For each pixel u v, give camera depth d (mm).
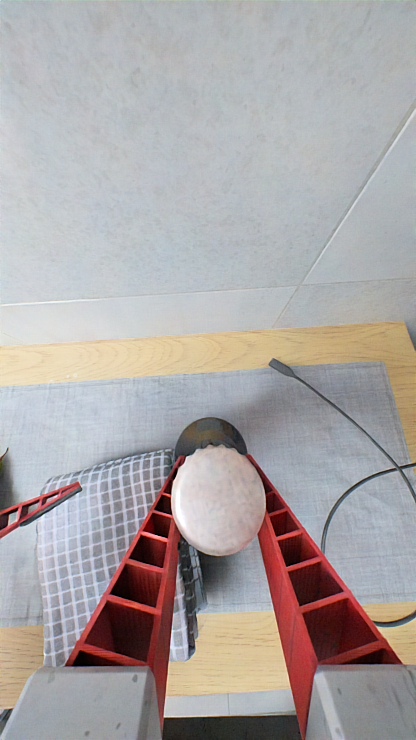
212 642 251
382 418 318
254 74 101
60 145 121
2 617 259
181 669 245
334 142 127
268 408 325
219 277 234
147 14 85
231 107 111
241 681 241
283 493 292
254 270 227
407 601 258
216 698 870
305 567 68
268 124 118
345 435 312
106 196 148
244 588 264
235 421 320
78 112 109
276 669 243
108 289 242
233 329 358
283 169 139
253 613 258
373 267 234
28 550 278
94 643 57
